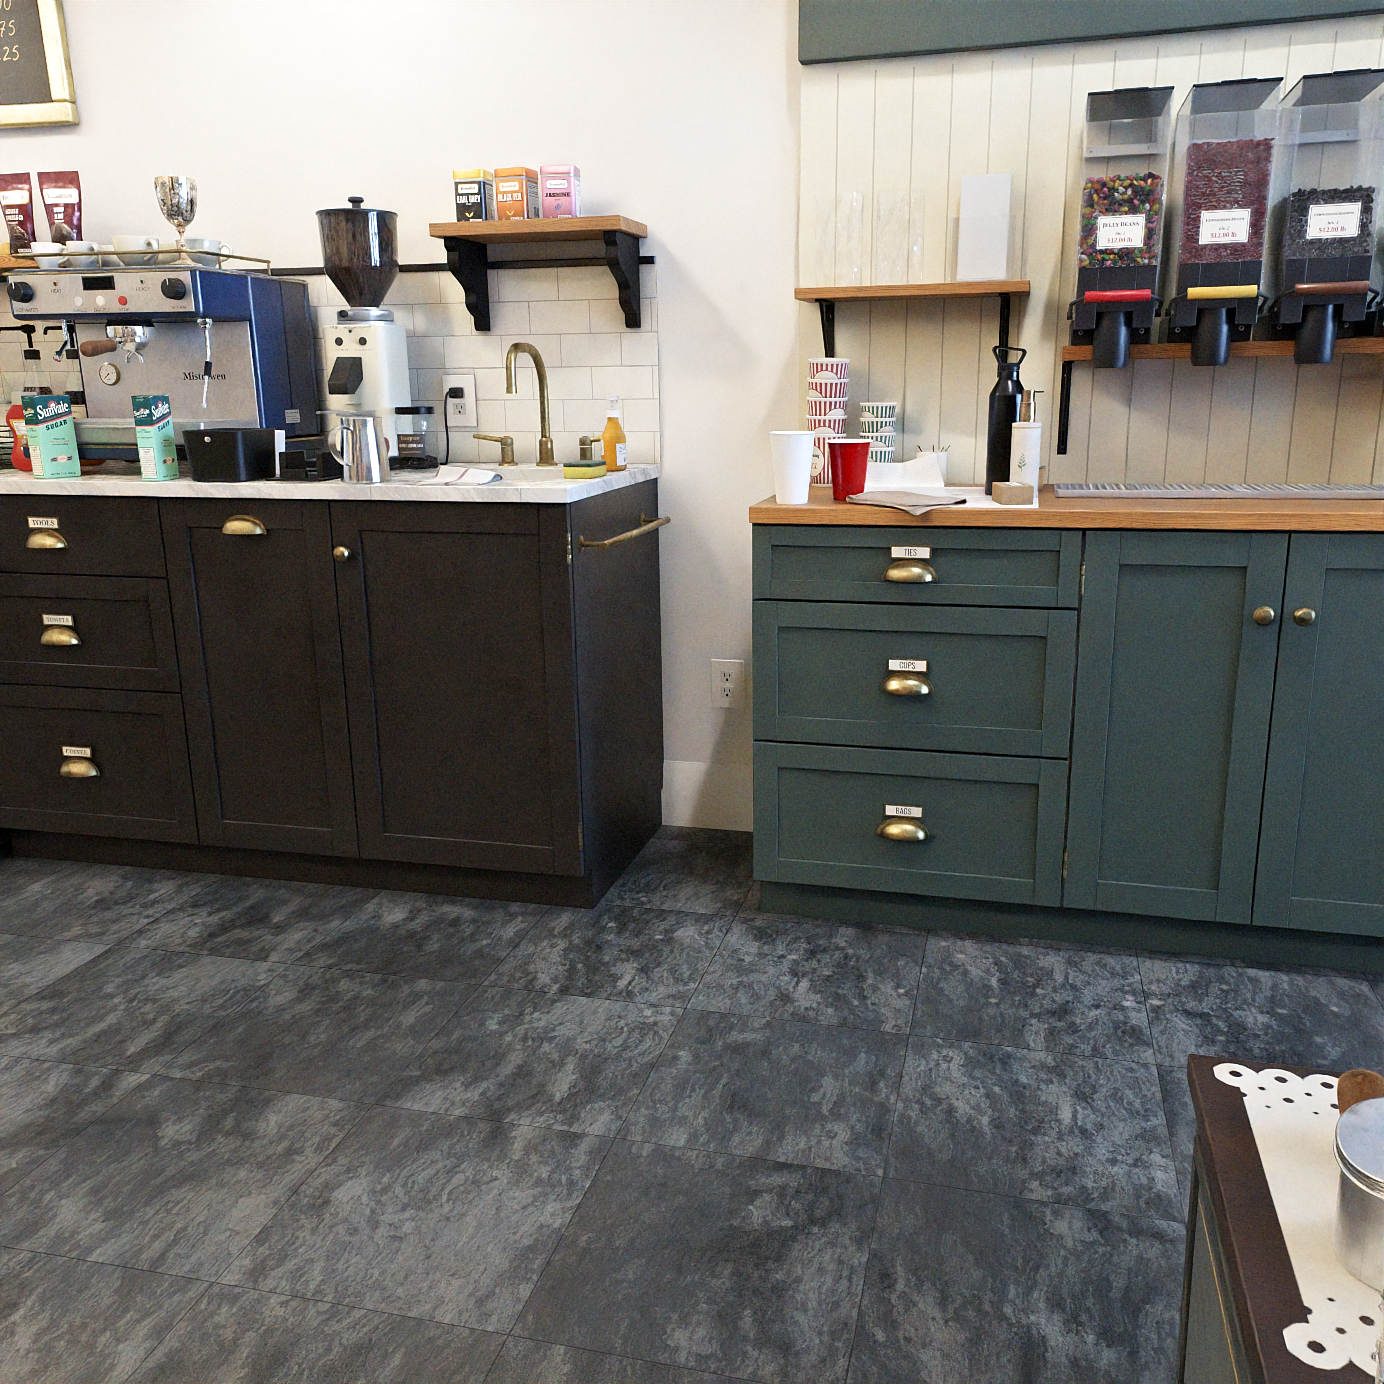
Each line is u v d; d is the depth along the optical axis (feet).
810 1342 4.936
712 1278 5.283
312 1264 5.412
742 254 9.311
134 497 8.756
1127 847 7.842
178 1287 5.300
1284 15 7.943
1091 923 8.227
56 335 10.887
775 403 9.512
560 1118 6.417
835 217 8.988
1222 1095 3.890
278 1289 5.272
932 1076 6.750
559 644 8.218
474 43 9.436
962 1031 7.202
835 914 8.668
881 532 7.728
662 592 10.102
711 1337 4.967
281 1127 6.390
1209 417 8.692
